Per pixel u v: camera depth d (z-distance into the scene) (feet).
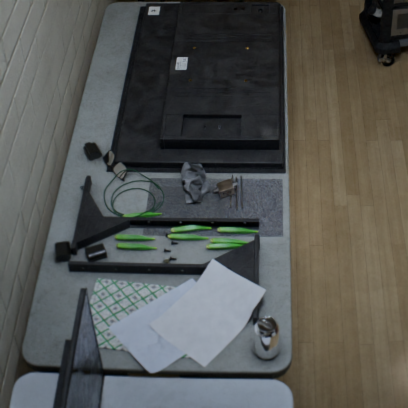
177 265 8.660
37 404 7.469
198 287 8.568
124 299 8.438
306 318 11.243
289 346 8.041
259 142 9.959
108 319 8.240
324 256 12.083
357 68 15.441
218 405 7.525
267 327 7.736
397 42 15.282
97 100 10.865
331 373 10.566
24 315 8.576
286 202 9.523
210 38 11.460
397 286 11.654
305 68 15.435
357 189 13.112
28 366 8.631
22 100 8.690
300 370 10.604
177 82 10.737
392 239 12.324
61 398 5.918
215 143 9.969
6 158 8.118
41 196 9.400
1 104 7.976
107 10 12.437
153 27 11.920
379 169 13.449
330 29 16.368
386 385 10.416
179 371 7.820
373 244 12.253
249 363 7.887
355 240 12.314
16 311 8.298
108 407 7.478
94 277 8.666
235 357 7.939
